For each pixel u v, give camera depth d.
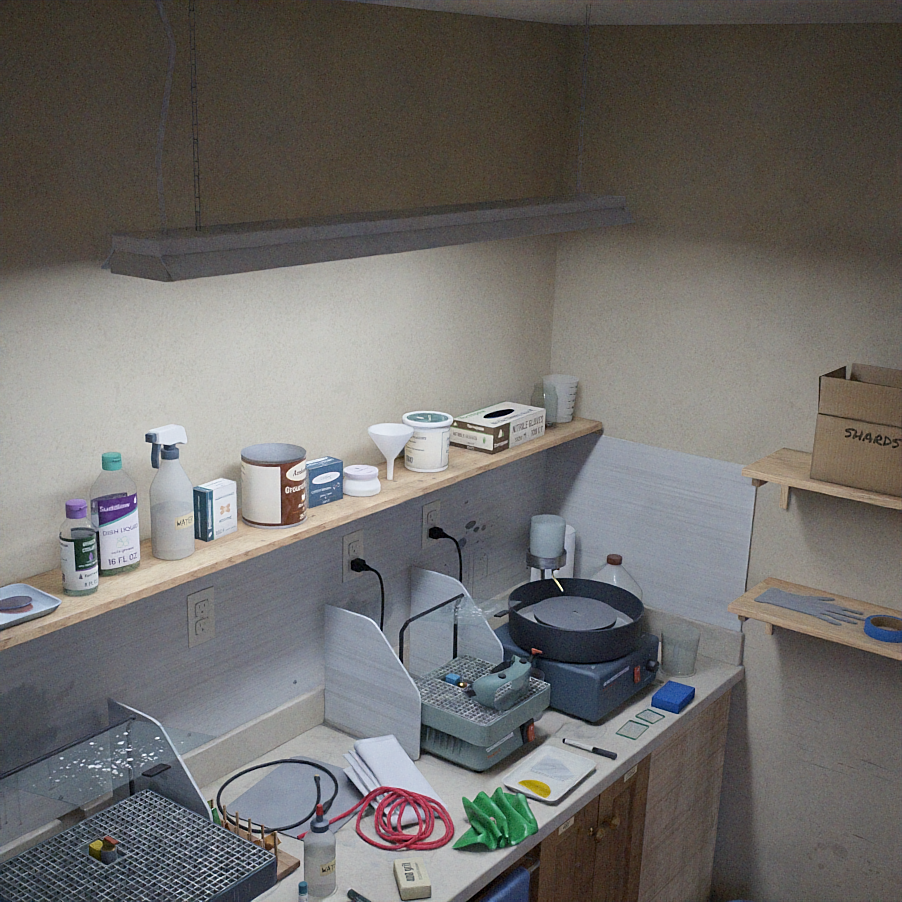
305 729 2.831
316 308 2.613
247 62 2.329
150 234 1.678
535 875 2.586
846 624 2.863
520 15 2.807
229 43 2.286
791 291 2.944
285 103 2.427
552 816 2.534
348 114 2.573
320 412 2.689
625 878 2.954
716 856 3.421
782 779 3.243
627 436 3.303
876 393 2.647
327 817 2.499
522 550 3.465
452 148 2.870
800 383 2.980
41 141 2.017
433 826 2.470
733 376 3.082
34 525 2.155
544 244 3.258
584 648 2.887
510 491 3.353
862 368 2.840
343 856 2.382
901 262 2.776
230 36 2.284
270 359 2.535
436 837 2.451
